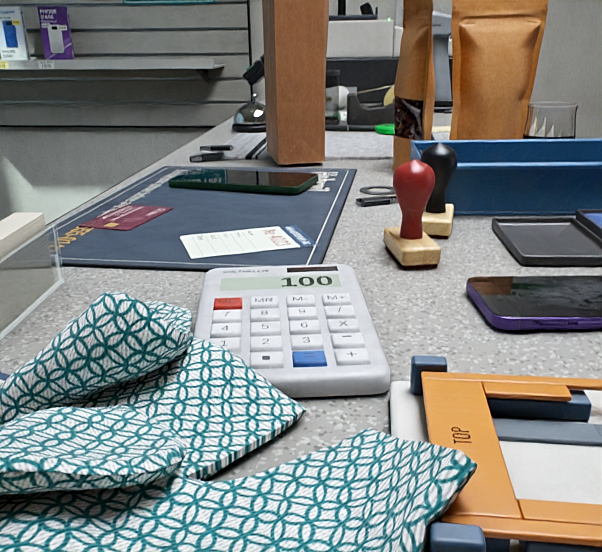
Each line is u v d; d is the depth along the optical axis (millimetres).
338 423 302
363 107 1247
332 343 346
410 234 509
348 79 1625
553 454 261
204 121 2235
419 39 760
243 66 2158
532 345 374
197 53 2171
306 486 247
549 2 2009
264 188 721
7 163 2391
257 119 1182
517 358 359
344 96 1514
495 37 813
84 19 2167
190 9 2117
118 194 734
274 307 388
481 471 230
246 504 238
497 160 746
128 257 525
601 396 302
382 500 228
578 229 573
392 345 377
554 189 622
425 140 755
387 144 1023
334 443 288
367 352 339
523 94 846
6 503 229
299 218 627
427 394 279
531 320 385
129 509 233
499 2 811
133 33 2164
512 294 419
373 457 254
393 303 435
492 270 491
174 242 561
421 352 368
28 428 245
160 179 808
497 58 816
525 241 547
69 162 2362
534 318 385
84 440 247
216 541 221
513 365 352
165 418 287
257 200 698
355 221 626
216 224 612
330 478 250
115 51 2190
